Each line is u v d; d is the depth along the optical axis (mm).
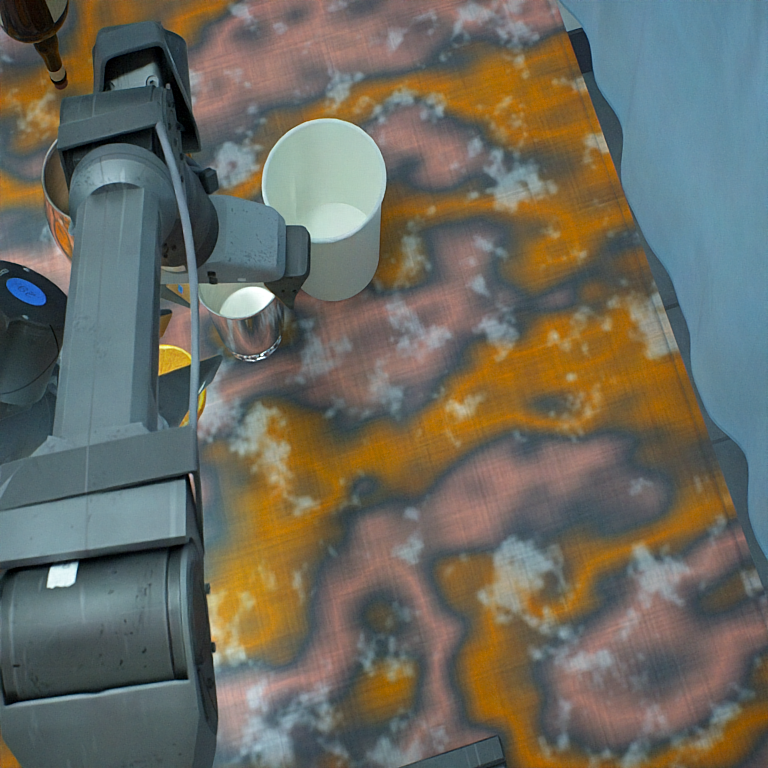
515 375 1113
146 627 551
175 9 1268
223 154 1207
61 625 552
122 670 552
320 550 1067
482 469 1084
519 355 1119
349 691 1025
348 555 1064
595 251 1151
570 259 1149
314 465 1094
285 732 1016
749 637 1023
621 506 1067
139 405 615
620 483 1074
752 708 1004
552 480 1078
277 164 1097
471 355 1122
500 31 1239
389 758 1005
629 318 1126
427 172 1188
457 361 1120
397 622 1042
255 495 1087
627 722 1005
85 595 557
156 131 734
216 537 1076
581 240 1155
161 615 552
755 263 915
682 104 994
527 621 1037
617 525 1061
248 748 1014
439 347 1126
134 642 550
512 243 1158
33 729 554
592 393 1103
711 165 978
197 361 615
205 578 1064
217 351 1136
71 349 638
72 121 735
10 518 579
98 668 551
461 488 1079
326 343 1133
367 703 1021
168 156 701
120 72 798
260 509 1082
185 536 568
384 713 1018
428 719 1014
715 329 1023
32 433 819
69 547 568
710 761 992
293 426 1107
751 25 850
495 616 1040
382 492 1082
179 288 1026
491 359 1119
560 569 1051
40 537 572
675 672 1017
